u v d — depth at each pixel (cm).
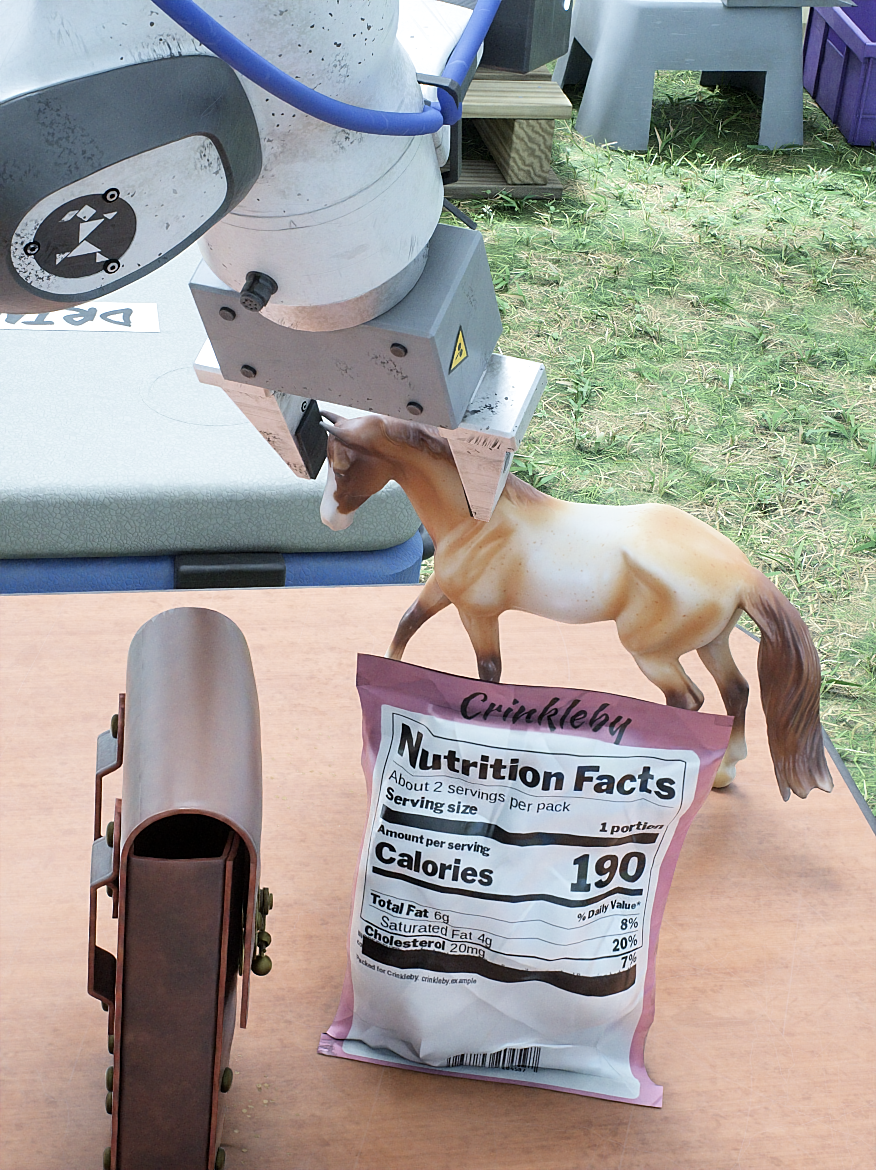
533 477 284.0
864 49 378.9
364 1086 87.3
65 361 142.8
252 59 68.1
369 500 134.4
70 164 71.4
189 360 144.3
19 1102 85.1
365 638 112.6
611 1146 85.9
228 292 88.0
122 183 72.7
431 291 86.5
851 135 386.0
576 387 305.1
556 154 372.5
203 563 133.5
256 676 109.1
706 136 385.1
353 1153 84.4
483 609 100.6
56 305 75.3
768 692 99.3
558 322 320.9
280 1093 86.6
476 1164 84.5
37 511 130.7
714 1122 87.4
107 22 71.3
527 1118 86.7
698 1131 86.9
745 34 374.1
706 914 97.5
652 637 98.6
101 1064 87.1
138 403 139.1
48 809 99.4
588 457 289.5
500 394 91.3
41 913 93.8
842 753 241.2
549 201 356.2
